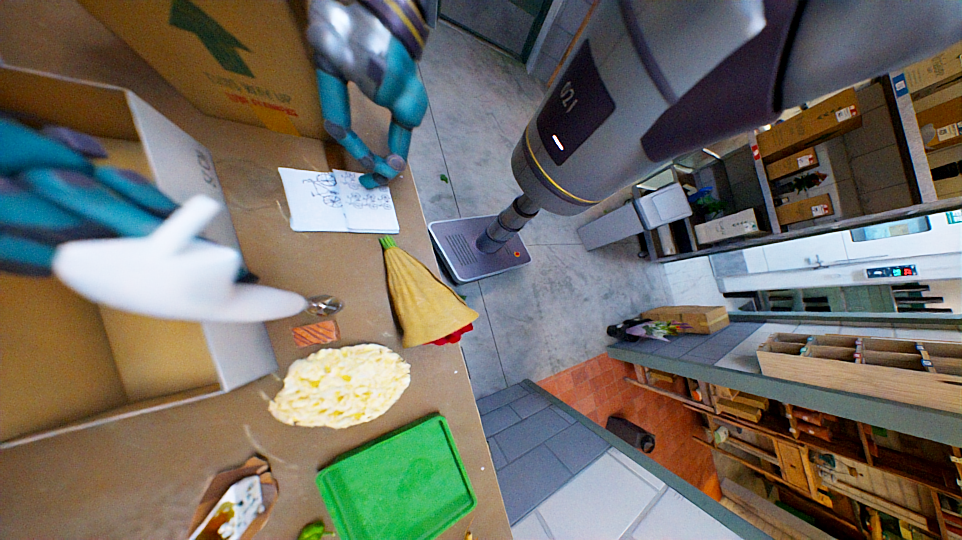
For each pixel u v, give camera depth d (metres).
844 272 2.517
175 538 0.277
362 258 0.418
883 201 1.412
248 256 0.342
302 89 0.315
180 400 0.238
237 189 0.346
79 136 0.177
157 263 0.116
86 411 0.238
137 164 0.298
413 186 0.484
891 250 2.211
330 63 0.238
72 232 0.134
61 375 0.229
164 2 0.219
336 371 0.305
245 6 0.228
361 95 0.455
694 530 0.519
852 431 1.749
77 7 0.293
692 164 3.464
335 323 0.376
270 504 0.320
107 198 0.149
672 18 0.220
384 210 0.433
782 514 2.355
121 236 0.157
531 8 1.632
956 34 0.176
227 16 0.234
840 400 0.899
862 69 0.201
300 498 0.336
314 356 0.326
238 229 0.341
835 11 0.179
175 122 0.323
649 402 2.257
